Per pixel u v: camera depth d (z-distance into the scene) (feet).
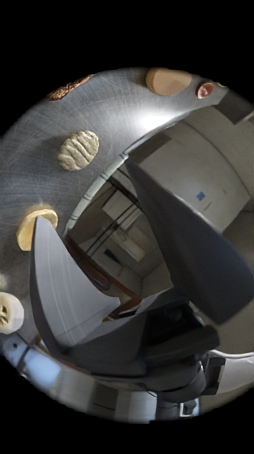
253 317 2.082
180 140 4.159
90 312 0.205
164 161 4.558
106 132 0.241
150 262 13.812
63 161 0.208
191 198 5.097
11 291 0.262
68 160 0.220
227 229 7.407
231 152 3.308
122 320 0.215
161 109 0.225
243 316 2.536
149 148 4.331
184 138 4.071
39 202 0.261
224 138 2.775
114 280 5.709
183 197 5.118
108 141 0.298
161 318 0.224
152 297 0.354
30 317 1.698
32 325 1.554
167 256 0.187
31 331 1.350
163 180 4.911
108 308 0.294
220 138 2.999
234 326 2.555
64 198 0.390
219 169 4.516
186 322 0.202
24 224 0.224
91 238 12.291
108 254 12.114
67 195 0.394
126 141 0.372
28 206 0.217
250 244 4.521
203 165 4.585
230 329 2.602
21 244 0.246
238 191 4.779
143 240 24.002
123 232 22.026
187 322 0.200
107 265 10.726
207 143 3.977
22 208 0.193
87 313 0.193
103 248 12.860
